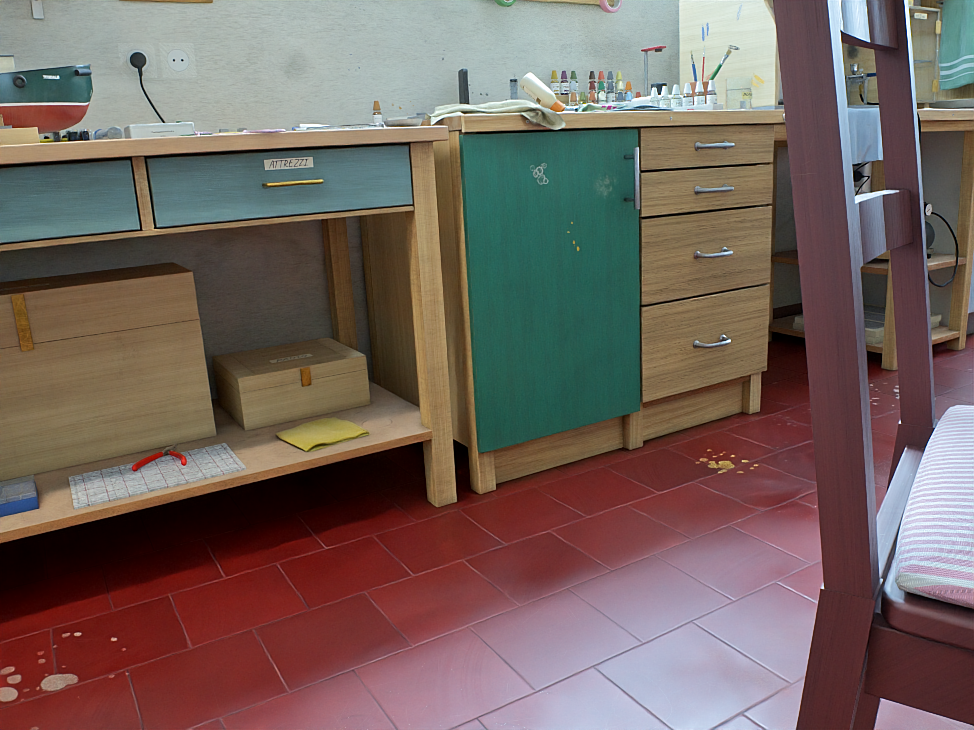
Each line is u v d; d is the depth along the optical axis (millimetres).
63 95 1453
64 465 1574
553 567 1458
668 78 2589
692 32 2238
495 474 1835
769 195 2064
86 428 1583
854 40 652
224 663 1217
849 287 461
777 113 2006
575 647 1216
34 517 1346
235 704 1120
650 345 1944
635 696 1097
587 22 2388
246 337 2038
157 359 1631
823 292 470
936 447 672
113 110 1779
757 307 2120
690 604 1313
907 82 724
